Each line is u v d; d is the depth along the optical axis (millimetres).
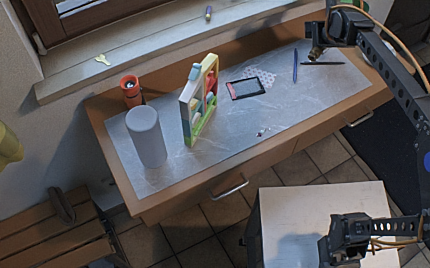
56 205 1047
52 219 1106
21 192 1081
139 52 809
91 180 1242
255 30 1023
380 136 1740
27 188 1081
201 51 985
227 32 972
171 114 864
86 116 962
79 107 919
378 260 813
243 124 841
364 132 1757
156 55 827
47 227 1090
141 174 778
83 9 775
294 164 1681
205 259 1448
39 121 879
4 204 1082
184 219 1551
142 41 829
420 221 417
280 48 979
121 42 831
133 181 769
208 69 694
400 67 512
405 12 1708
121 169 789
